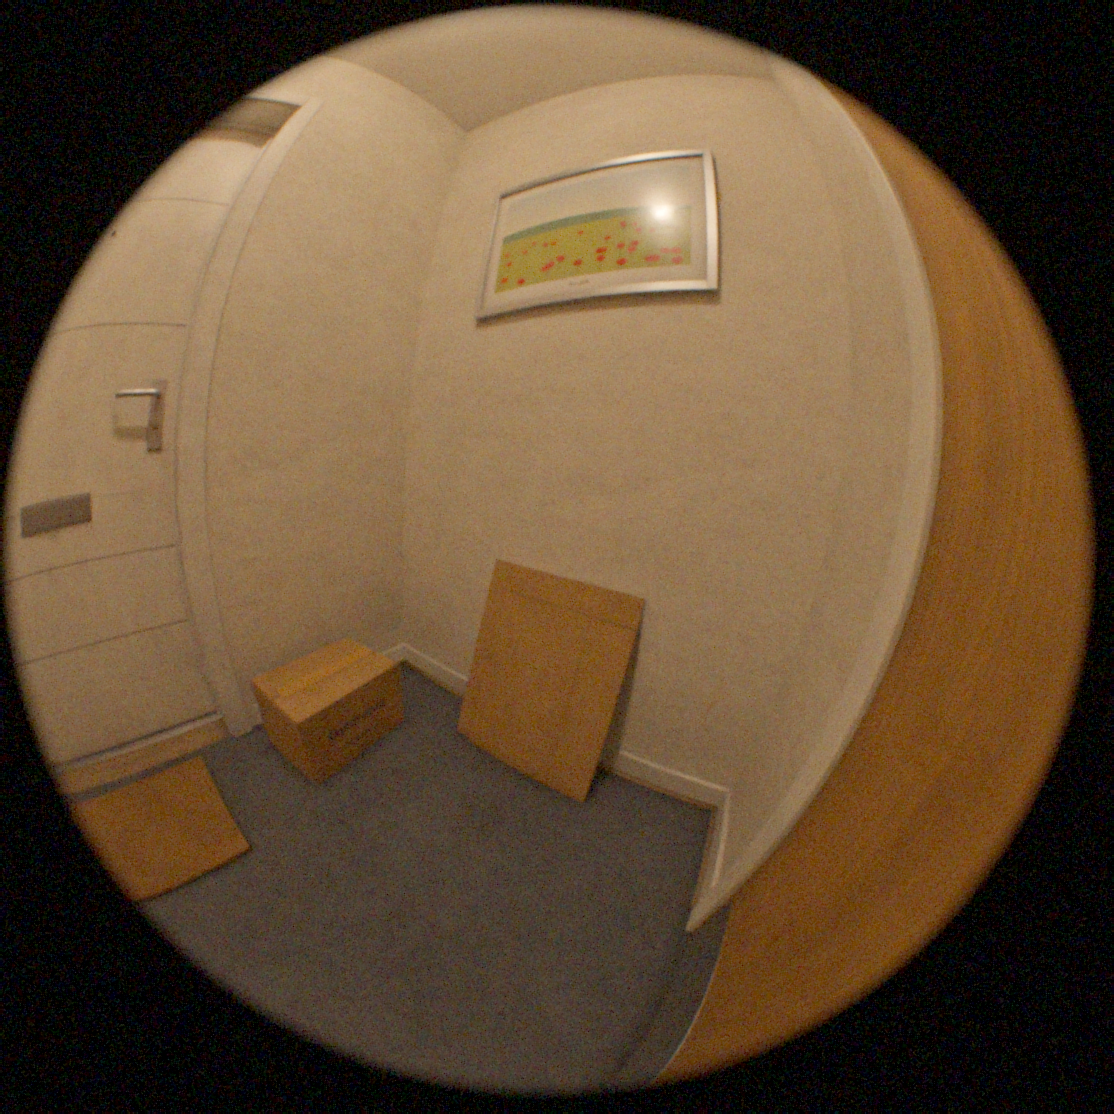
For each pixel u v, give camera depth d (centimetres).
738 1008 11.1
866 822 17.5
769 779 50.6
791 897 21.1
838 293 45.7
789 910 19.6
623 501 78.3
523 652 90.4
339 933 32.7
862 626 35.4
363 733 82.1
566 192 68.2
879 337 33.7
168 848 27.2
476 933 40.8
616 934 42.2
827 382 52.0
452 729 98.8
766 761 56.7
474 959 35.1
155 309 38.4
